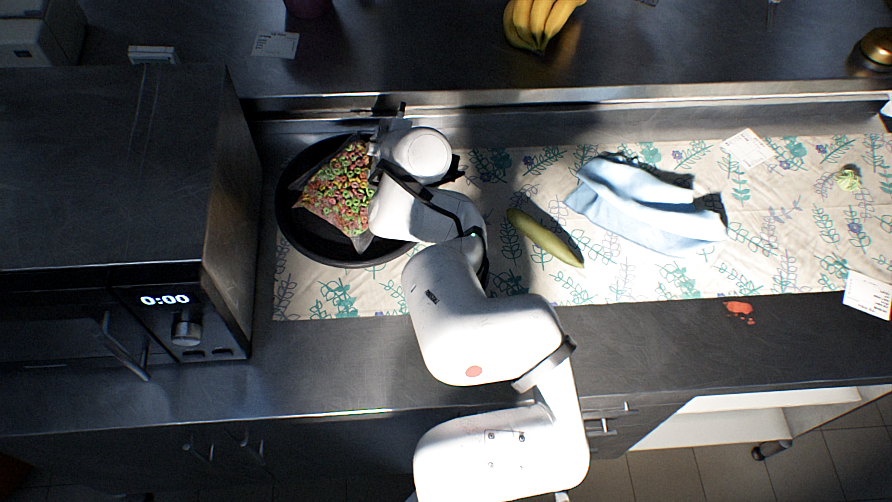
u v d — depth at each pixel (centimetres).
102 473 138.3
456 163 98.8
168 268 82.5
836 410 155.6
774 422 176.0
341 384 105.6
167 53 109.2
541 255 118.8
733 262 119.8
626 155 131.1
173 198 87.5
